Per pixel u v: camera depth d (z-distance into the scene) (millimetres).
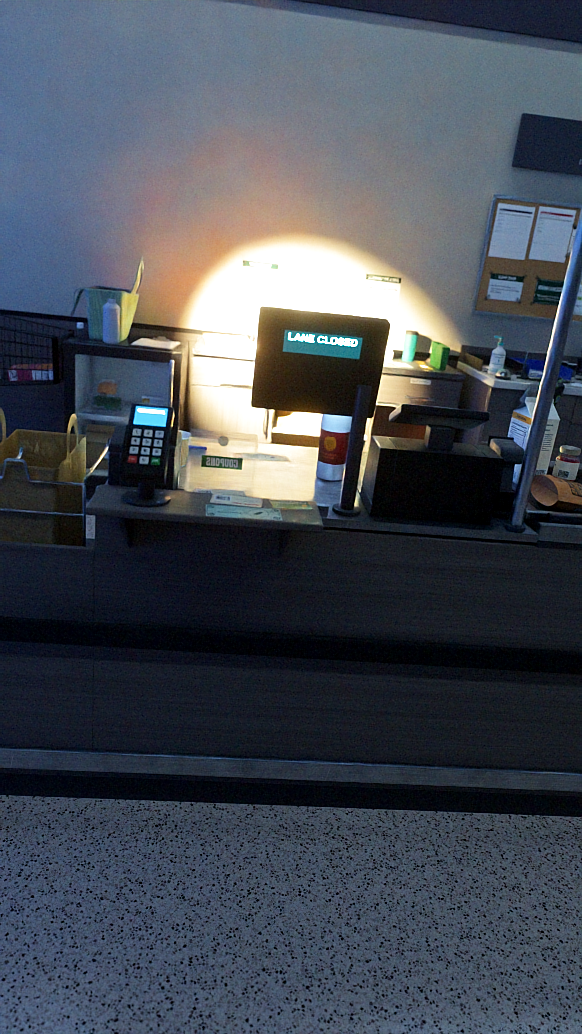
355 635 1693
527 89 3759
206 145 3759
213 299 4042
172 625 1653
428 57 3677
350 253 3999
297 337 1466
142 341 3820
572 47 3702
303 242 3962
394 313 4127
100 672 1686
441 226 3977
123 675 1693
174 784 1857
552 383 1510
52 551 1567
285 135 3765
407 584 1652
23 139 3696
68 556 1574
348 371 1510
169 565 1597
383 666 1730
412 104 3750
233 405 3841
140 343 3738
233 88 3672
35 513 1598
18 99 3631
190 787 1864
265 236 3939
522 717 1812
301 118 3741
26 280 3944
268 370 1501
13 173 3750
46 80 3608
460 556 1634
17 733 1734
